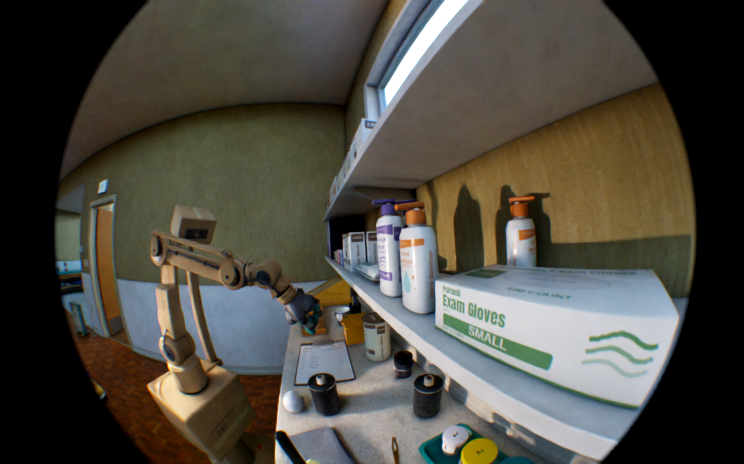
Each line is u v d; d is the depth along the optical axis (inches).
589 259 6.36
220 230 54.88
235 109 57.29
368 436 10.97
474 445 6.16
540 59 3.58
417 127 10.85
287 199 65.01
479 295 5.75
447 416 12.37
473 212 16.59
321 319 39.81
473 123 9.90
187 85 32.88
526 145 10.32
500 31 3.13
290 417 12.51
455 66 5.55
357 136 20.41
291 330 35.62
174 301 13.99
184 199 48.87
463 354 5.57
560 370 2.37
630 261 3.41
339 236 49.45
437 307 8.08
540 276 5.60
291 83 55.22
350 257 26.45
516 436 6.23
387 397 16.89
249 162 60.07
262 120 62.05
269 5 19.77
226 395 14.98
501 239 13.60
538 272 6.20
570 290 3.45
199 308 20.58
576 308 2.49
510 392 3.00
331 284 55.45
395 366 20.96
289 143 66.09
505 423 7.97
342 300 54.03
